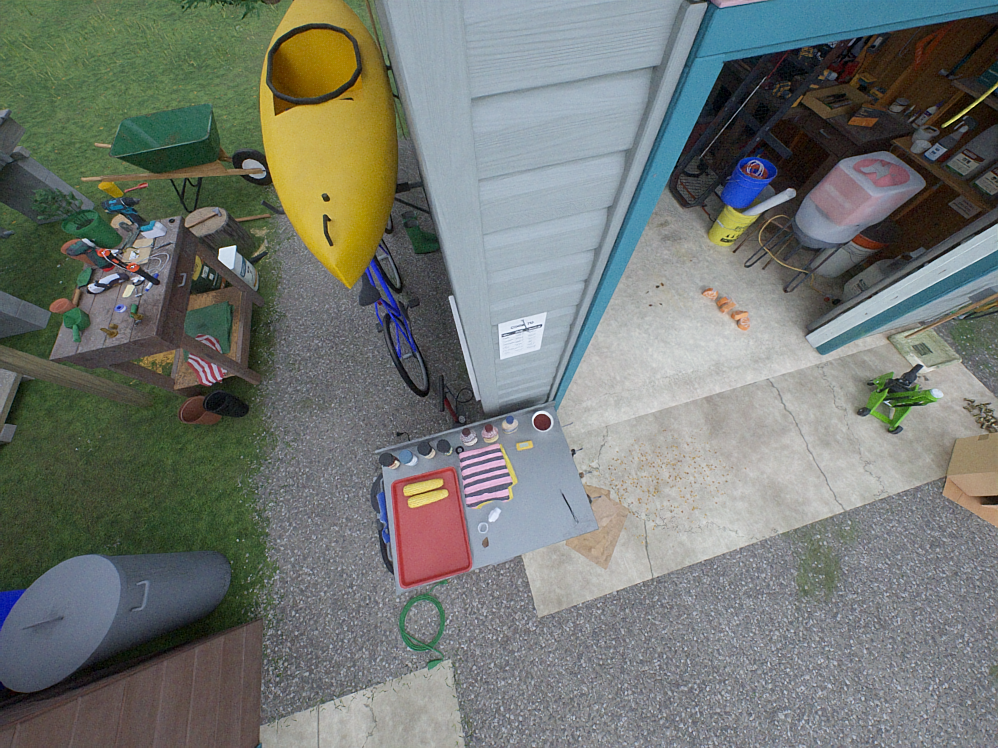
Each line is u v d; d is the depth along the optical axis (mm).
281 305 2904
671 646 1816
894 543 2008
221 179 3697
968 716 1669
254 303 2921
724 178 2976
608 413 2407
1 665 1292
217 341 2444
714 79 415
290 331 2782
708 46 373
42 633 1317
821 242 2378
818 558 1982
